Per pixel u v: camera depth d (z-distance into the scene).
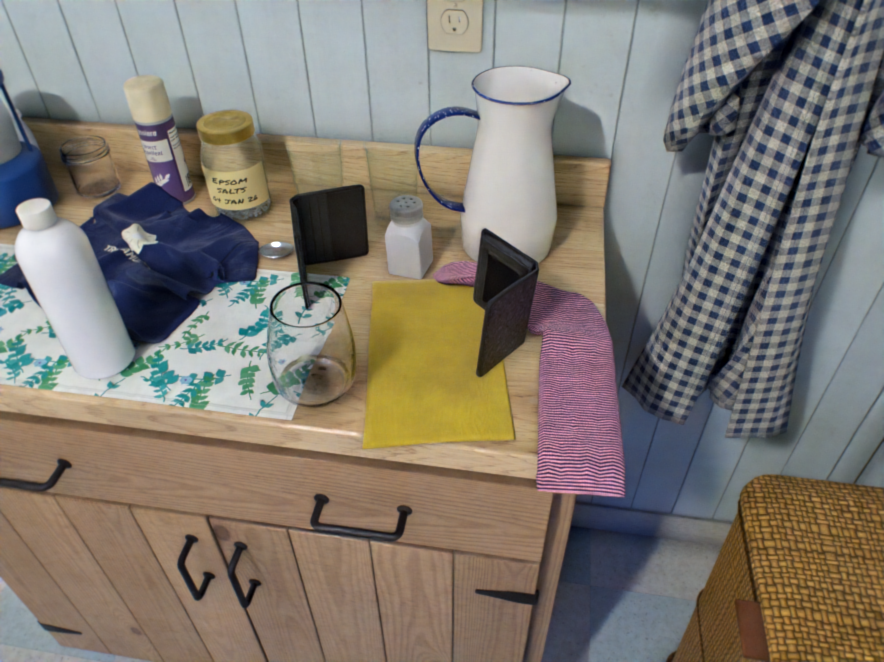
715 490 1.403
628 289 1.102
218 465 0.770
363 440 0.676
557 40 0.864
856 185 0.927
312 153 1.003
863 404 1.185
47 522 0.930
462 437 0.676
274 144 1.003
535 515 0.737
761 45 0.701
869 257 0.996
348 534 0.746
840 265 1.012
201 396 0.721
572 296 0.828
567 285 0.857
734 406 0.990
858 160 0.904
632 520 1.501
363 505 0.777
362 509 0.783
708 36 0.747
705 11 0.757
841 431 1.236
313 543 0.853
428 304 0.827
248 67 0.955
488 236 0.759
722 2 0.720
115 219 0.924
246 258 0.888
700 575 1.463
